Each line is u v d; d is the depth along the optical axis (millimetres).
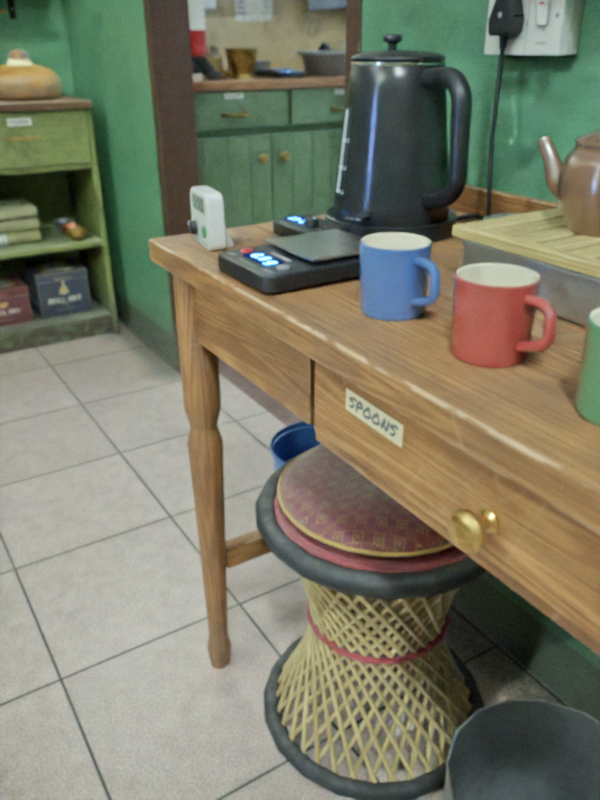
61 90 2418
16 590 1452
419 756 1060
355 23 1246
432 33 1110
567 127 949
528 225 771
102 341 2648
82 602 1420
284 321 709
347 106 938
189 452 1082
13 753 1124
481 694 1220
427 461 609
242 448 1951
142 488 1778
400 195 929
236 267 793
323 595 974
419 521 913
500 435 492
